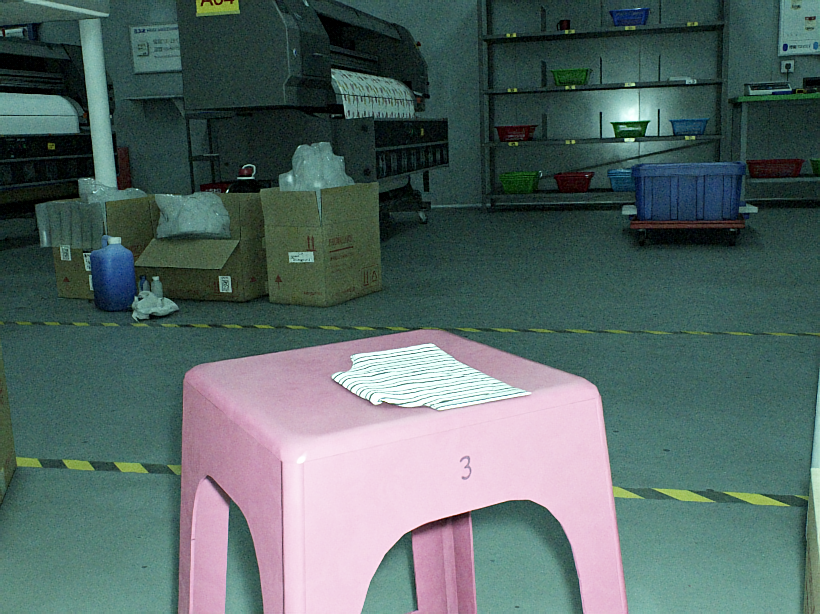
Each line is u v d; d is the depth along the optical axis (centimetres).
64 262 393.6
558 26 718.8
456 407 67.3
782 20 680.2
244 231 365.9
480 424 67.1
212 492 87.6
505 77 735.9
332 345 88.5
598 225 595.5
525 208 737.4
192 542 82.6
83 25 420.2
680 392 224.8
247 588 135.8
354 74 521.5
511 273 415.8
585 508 72.4
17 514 166.3
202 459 78.1
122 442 203.8
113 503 169.7
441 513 66.0
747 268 404.2
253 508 66.6
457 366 78.6
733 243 475.2
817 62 681.7
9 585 139.6
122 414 224.7
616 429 199.6
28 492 176.7
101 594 135.7
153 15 793.8
